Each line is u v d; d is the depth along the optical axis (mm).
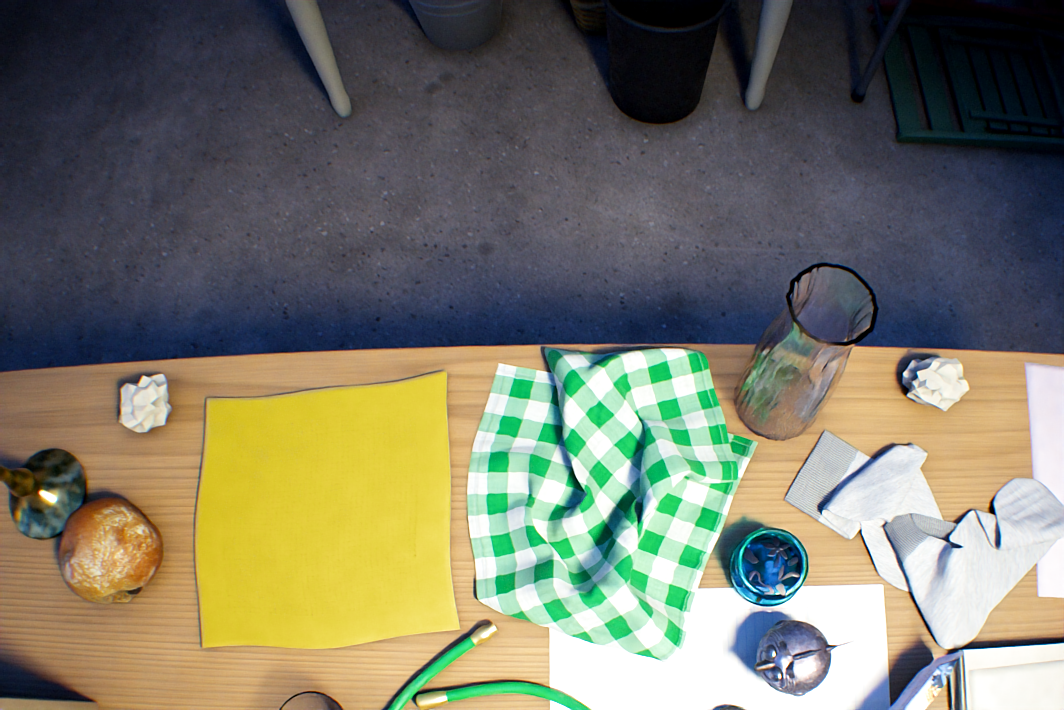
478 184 1822
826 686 720
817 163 1857
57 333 1725
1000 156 1884
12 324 1730
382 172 1828
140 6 1964
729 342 1744
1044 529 740
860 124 1889
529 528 725
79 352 1715
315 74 1897
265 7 1955
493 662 720
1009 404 786
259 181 1820
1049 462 773
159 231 1788
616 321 1749
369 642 721
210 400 764
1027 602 741
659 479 714
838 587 740
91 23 1953
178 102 1878
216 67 1905
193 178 1823
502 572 732
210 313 1740
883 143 1878
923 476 765
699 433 758
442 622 722
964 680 703
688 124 1873
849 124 1888
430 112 1869
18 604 718
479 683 716
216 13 1952
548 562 713
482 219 1801
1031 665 704
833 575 744
